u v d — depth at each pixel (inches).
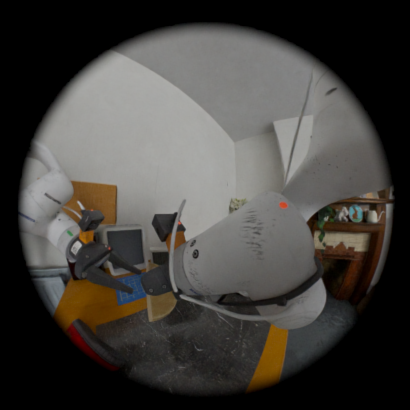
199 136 36.71
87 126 8.04
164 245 27.25
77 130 6.57
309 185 2.59
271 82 15.60
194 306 10.09
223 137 53.18
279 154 45.04
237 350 3.65
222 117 42.53
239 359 2.67
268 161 50.23
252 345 3.87
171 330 5.85
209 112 39.37
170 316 7.82
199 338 5.28
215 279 2.36
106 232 12.53
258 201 2.40
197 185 37.47
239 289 2.22
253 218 2.17
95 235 10.78
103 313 4.49
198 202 38.26
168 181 27.80
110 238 13.61
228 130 53.43
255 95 24.45
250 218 2.24
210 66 13.96
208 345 4.46
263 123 41.03
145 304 8.72
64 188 2.72
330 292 17.16
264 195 2.42
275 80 14.05
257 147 54.21
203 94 27.78
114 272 12.38
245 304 2.09
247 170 60.16
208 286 2.55
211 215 45.09
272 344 3.32
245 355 2.96
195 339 5.12
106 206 11.54
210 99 30.65
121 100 11.47
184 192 32.79
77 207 7.57
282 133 35.31
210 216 44.53
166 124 24.27
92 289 6.74
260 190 54.68
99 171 13.14
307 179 2.45
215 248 2.57
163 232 4.82
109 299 6.91
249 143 57.82
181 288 3.26
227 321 7.54
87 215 3.94
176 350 3.60
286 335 3.68
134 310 7.10
